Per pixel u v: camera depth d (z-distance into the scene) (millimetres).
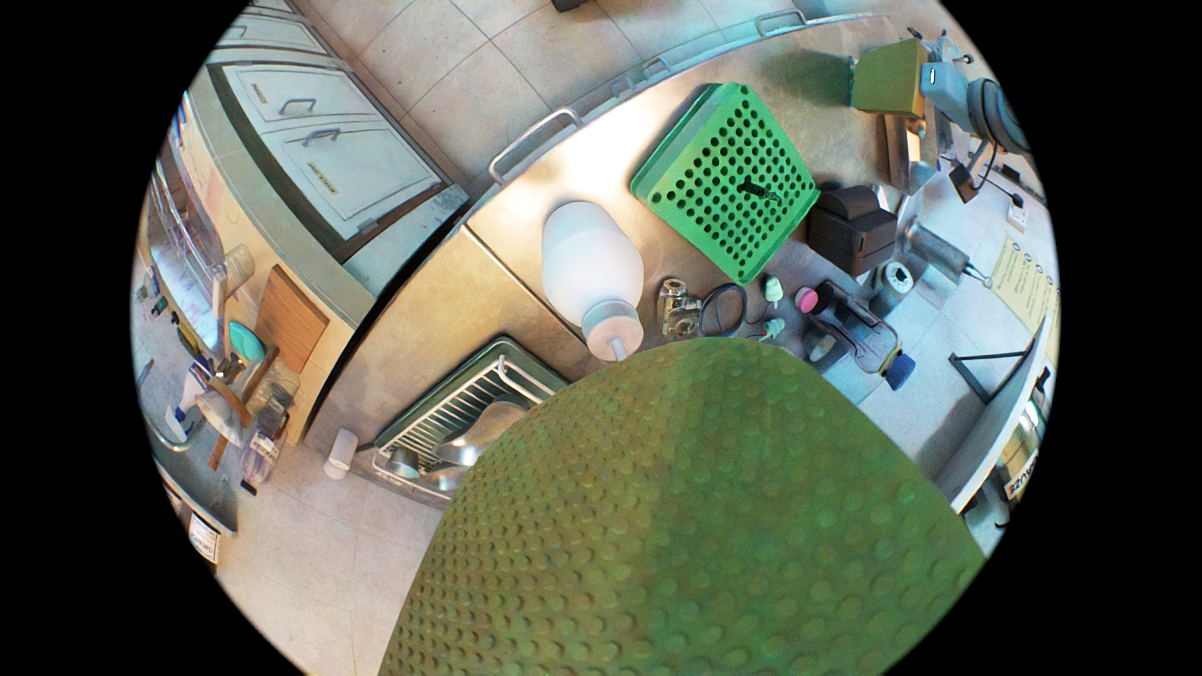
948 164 359
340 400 359
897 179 261
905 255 386
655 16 667
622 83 834
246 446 228
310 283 232
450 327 319
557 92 826
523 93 807
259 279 195
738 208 242
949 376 238
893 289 354
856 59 166
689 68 198
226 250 150
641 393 68
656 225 291
